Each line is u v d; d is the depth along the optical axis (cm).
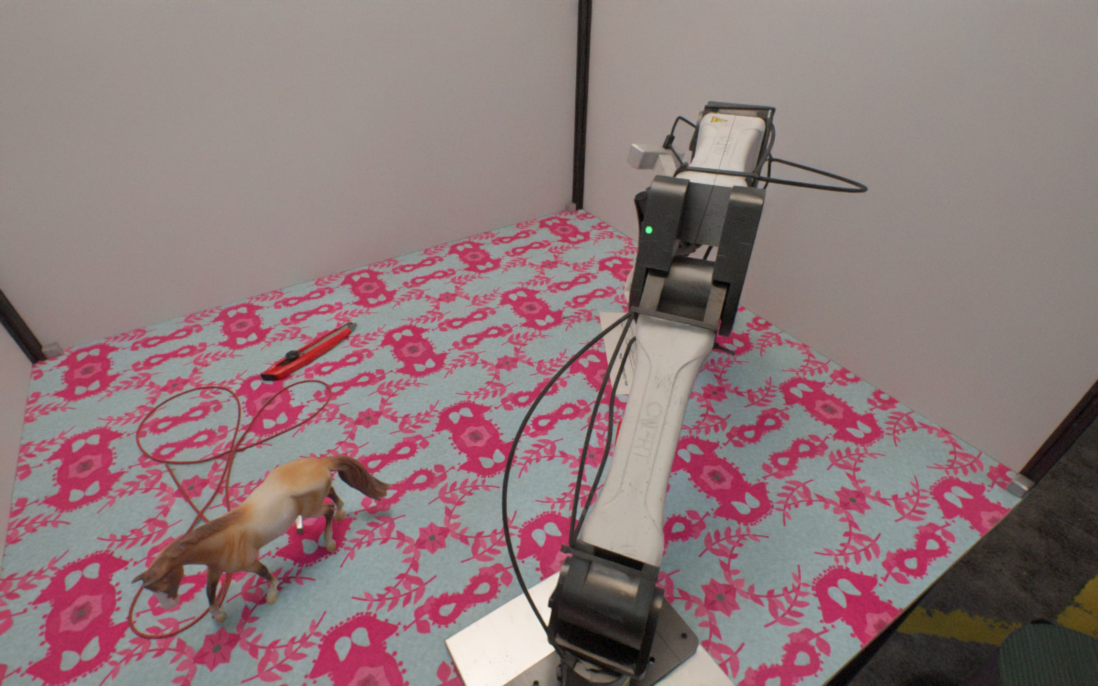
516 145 114.7
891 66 65.7
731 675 51.0
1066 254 57.8
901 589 57.4
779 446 72.8
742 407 78.6
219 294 98.5
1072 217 56.4
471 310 98.1
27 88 71.6
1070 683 101.8
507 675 50.0
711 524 63.6
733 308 44.9
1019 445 67.8
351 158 98.2
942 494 66.7
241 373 84.9
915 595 56.9
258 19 80.7
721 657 52.2
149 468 70.4
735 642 53.3
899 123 67.0
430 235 115.1
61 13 69.7
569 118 118.1
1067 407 62.3
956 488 67.4
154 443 73.7
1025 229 60.0
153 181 84.3
